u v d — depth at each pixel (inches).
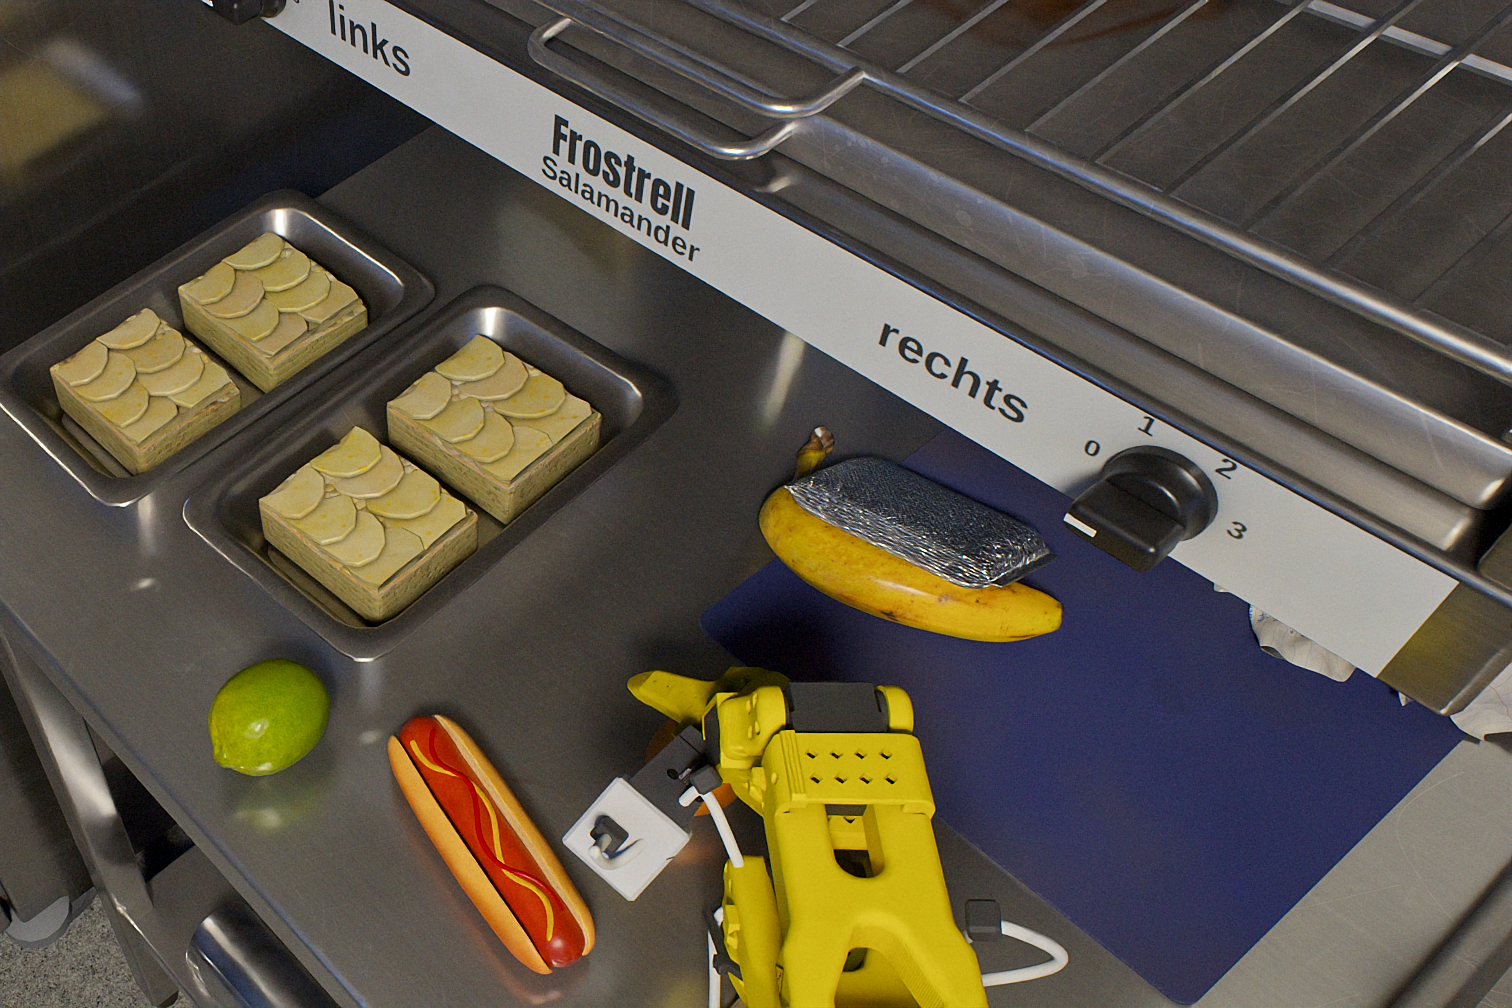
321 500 33.50
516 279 39.24
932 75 20.47
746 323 37.14
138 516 36.02
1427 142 18.39
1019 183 18.94
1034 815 28.21
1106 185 16.56
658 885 28.51
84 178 39.47
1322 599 16.28
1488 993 25.24
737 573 32.62
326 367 36.01
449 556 32.95
